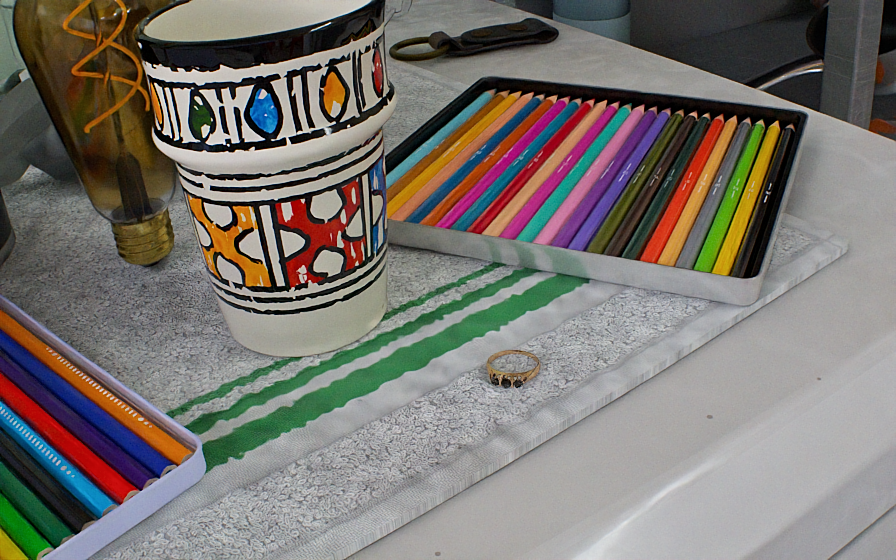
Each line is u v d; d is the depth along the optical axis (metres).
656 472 0.279
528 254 0.374
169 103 0.287
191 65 0.272
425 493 0.272
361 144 0.306
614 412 0.305
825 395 0.306
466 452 0.287
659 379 0.318
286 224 0.303
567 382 0.313
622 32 1.005
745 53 1.137
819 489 0.290
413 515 0.268
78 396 0.306
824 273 0.369
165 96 0.287
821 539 0.303
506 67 0.610
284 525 0.264
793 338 0.332
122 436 0.287
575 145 0.461
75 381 0.315
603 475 0.280
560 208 0.403
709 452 0.285
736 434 0.291
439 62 0.628
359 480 0.279
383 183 0.330
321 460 0.288
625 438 0.294
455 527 0.266
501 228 0.395
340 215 0.310
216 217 0.306
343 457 0.288
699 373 0.319
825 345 0.327
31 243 0.430
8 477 0.271
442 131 0.487
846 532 0.315
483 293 0.365
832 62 0.643
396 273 0.382
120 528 0.260
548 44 0.648
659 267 0.350
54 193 0.479
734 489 0.281
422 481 0.277
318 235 0.309
